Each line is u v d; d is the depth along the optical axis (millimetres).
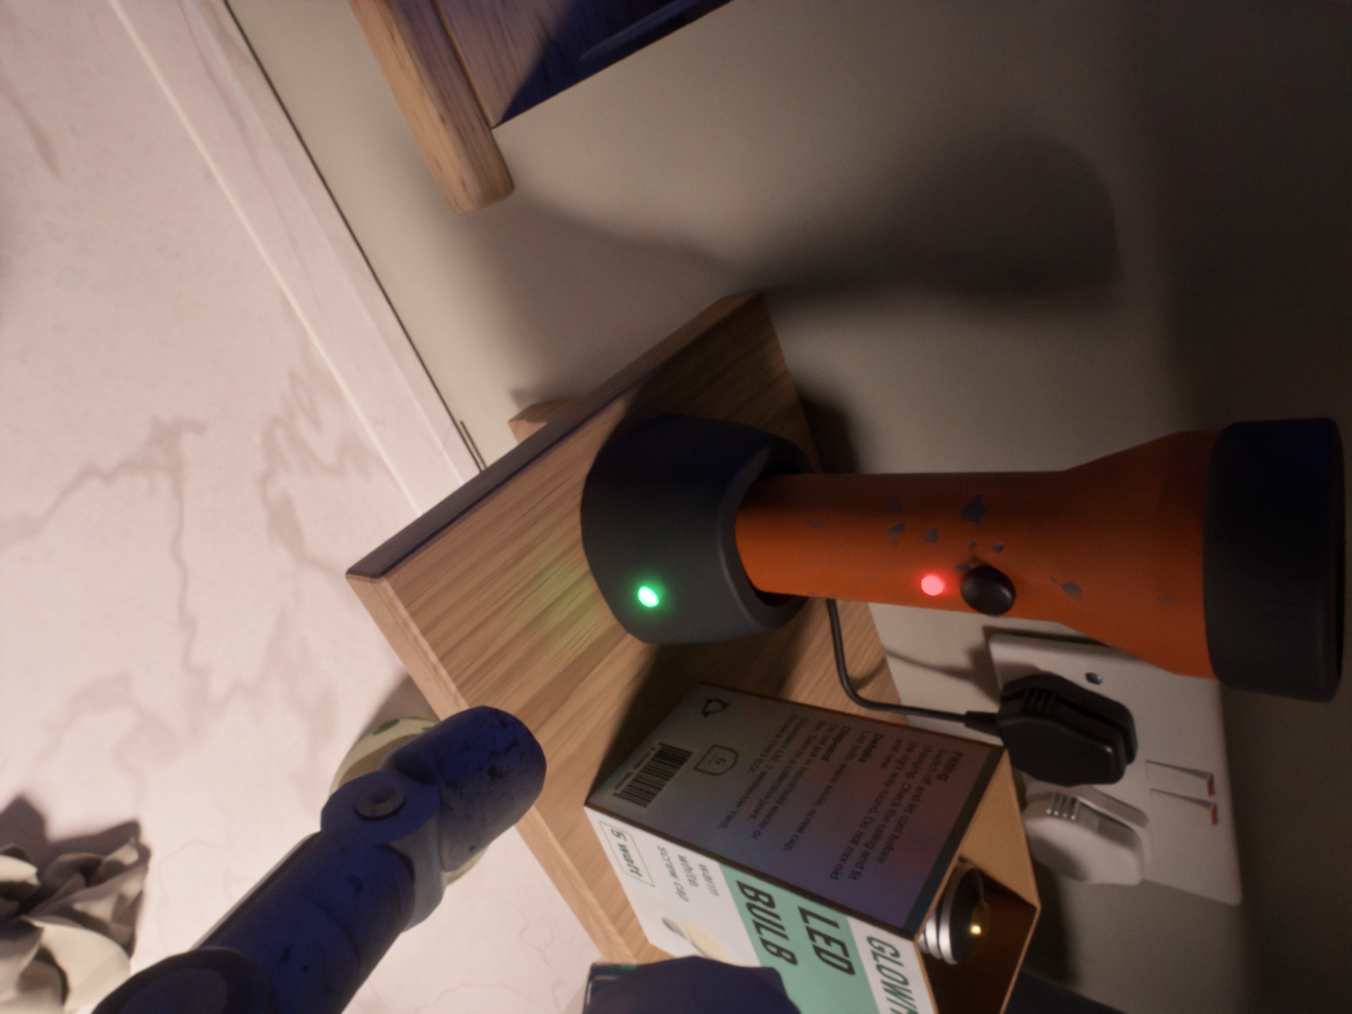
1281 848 328
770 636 325
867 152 266
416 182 411
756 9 261
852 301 302
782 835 213
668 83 295
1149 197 226
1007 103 234
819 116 269
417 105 339
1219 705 300
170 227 458
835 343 317
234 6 416
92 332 431
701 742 259
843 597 220
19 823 409
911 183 264
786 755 241
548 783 240
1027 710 329
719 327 299
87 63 428
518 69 367
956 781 211
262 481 498
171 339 459
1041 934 464
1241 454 148
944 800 206
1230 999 399
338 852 83
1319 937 343
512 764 102
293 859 83
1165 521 151
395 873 84
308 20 389
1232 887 344
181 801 465
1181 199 222
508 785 100
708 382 295
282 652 508
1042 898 443
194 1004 65
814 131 273
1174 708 309
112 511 438
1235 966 383
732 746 253
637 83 302
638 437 256
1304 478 138
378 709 557
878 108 256
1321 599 134
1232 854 335
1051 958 471
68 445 423
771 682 326
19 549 408
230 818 485
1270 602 138
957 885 205
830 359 323
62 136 420
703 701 280
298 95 427
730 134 292
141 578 449
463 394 500
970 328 280
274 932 73
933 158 255
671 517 228
